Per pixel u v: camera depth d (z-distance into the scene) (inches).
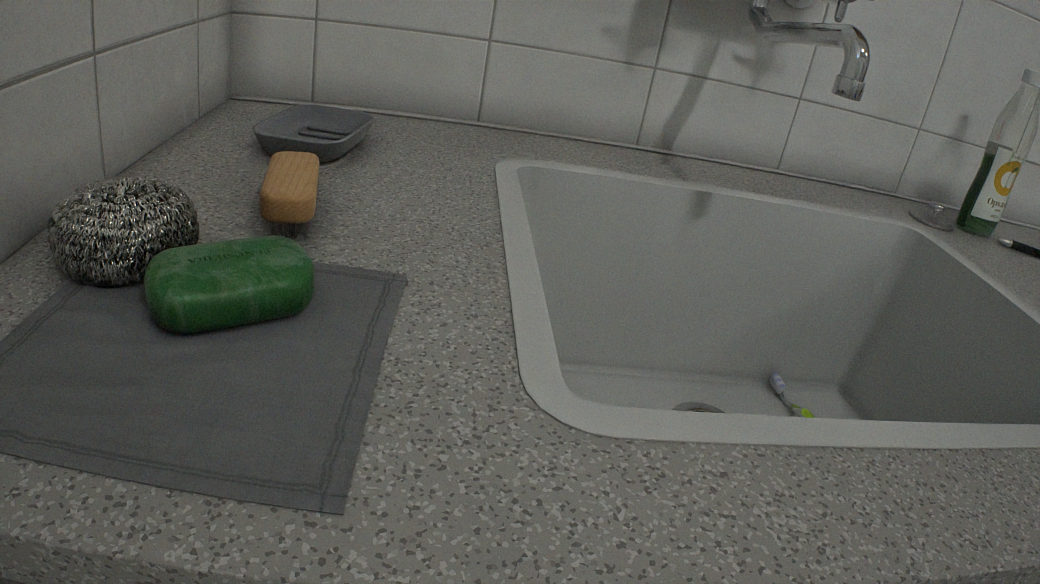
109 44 16.02
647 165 27.49
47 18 12.77
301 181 15.84
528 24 26.95
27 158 13.06
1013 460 12.07
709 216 25.90
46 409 9.03
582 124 29.43
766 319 28.50
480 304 14.46
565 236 25.82
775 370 29.92
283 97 27.70
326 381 11.08
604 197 25.18
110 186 12.53
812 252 27.08
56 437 8.59
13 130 12.32
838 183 31.23
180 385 10.24
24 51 12.15
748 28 27.54
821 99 29.43
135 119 18.53
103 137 16.66
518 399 11.63
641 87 28.71
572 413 11.39
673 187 25.20
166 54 19.96
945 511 10.40
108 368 10.22
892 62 28.59
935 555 9.38
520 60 27.74
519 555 8.52
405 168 21.93
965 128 30.55
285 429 9.85
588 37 27.40
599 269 26.63
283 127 22.74
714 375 29.69
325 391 10.84
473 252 16.81
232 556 7.63
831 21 27.48
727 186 26.85
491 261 16.51
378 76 27.61
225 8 24.72
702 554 8.98
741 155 30.71
